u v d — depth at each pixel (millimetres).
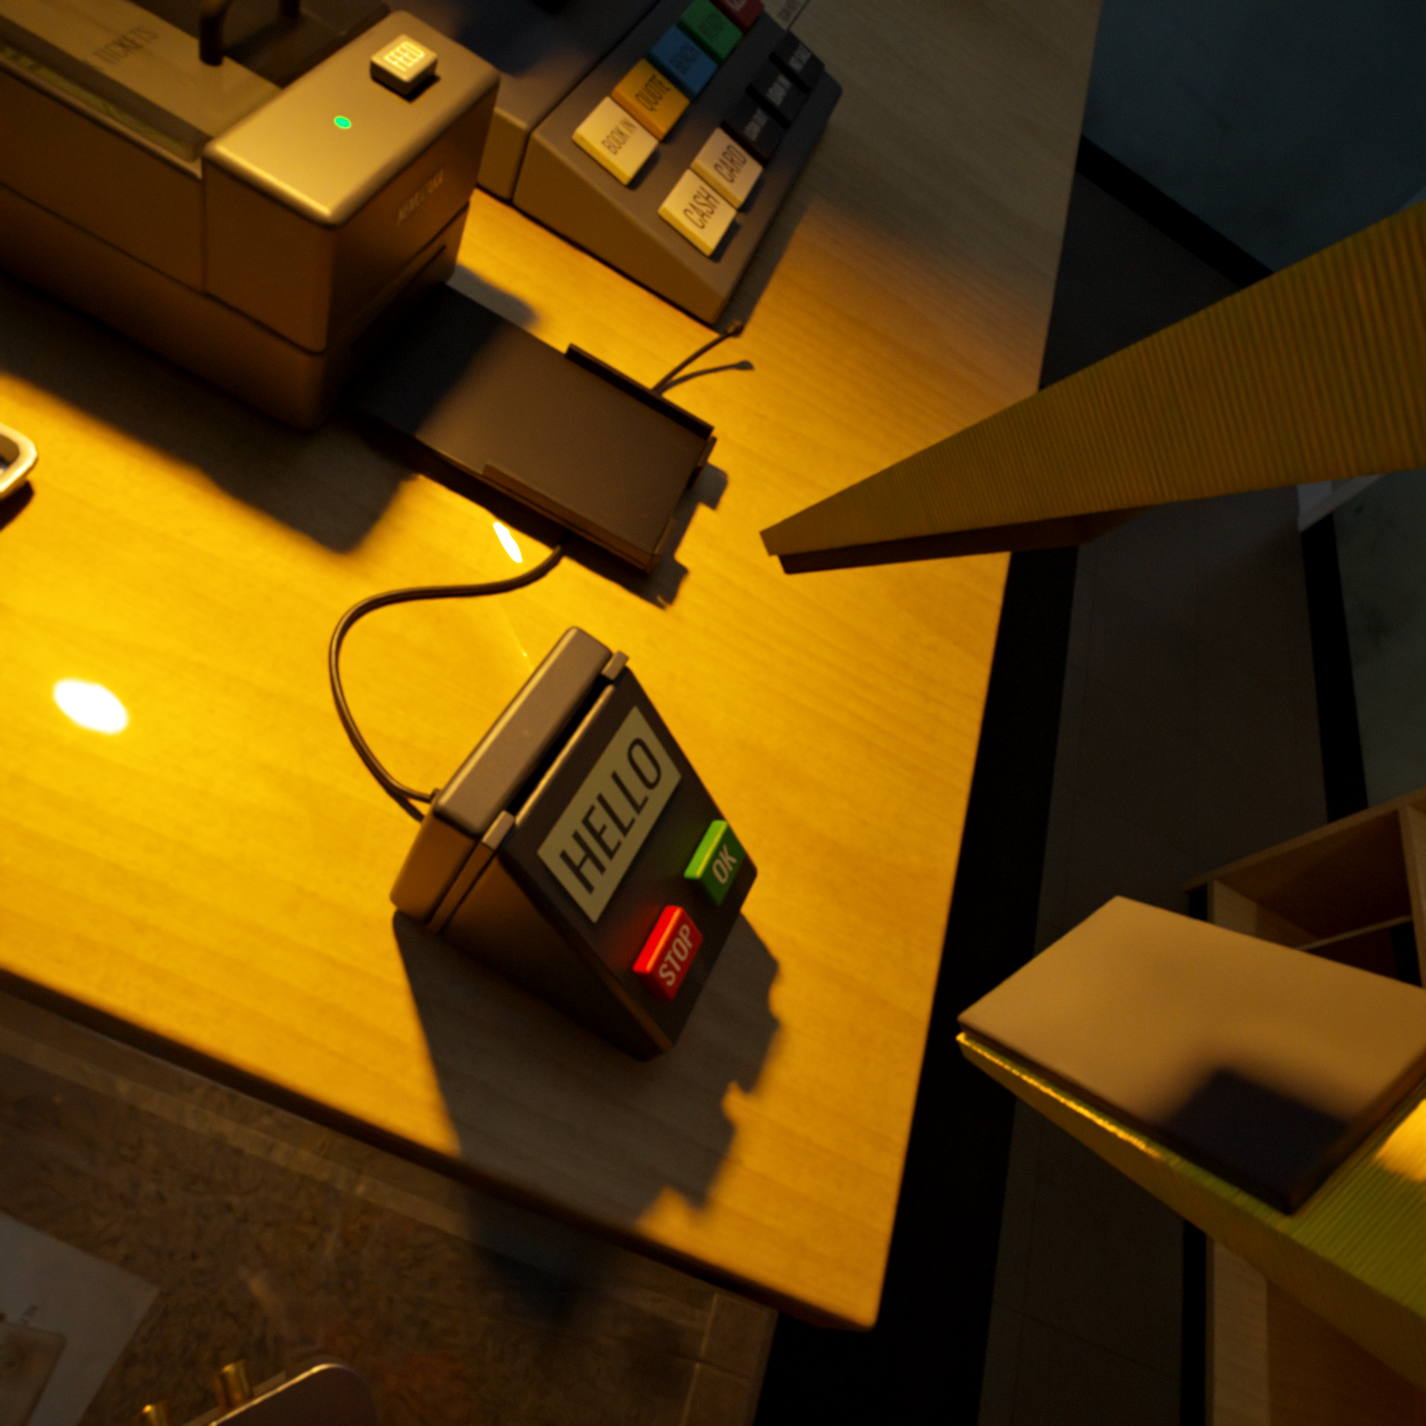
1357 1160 62
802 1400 1198
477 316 472
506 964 332
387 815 359
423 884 311
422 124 368
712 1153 351
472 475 431
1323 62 2879
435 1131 318
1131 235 3246
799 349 593
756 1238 344
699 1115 356
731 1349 331
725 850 346
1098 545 2319
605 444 467
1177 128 3123
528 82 520
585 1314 437
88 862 312
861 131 757
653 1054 336
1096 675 2091
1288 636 2490
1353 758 2216
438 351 451
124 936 307
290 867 337
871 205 710
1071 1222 1467
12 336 384
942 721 498
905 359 635
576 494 446
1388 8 2737
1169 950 86
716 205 556
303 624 379
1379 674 2269
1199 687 2227
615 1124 342
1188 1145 66
